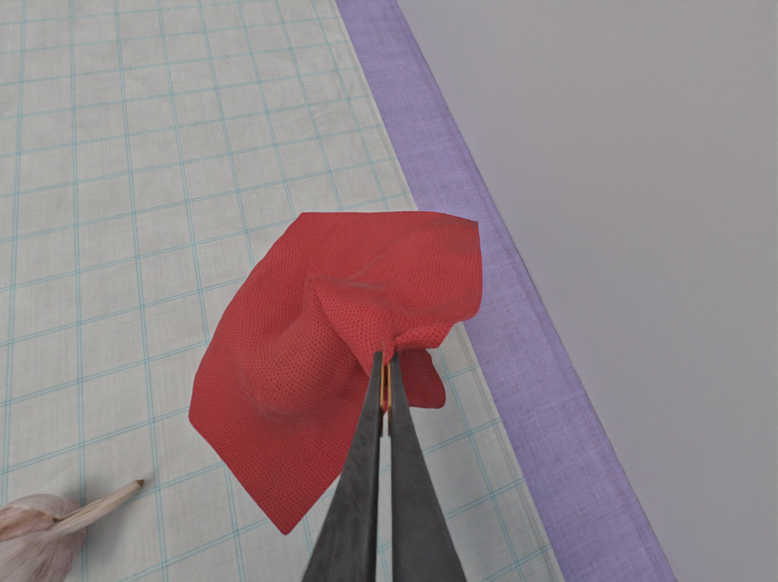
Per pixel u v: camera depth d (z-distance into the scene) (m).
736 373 0.117
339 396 0.163
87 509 0.144
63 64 0.250
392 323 0.123
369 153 0.254
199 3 0.290
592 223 0.162
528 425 0.197
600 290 0.170
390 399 0.084
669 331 0.138
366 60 0.290
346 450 0.180
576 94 0.149
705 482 0.143
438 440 0.188
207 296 0.201
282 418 0.159
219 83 0.261
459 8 0.220
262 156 0.241
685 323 0.130
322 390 0.149
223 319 0.174
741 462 0.125
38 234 0.203
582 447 0.197
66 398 0.174
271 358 0.146
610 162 0.142
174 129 0.241
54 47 0.254
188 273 0.205
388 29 0.307
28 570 0.120
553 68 0.157
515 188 0.218
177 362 0.187
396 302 0.144
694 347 0.129
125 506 0.161
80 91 0.243
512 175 0.217
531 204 0.206
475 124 0.244
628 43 0.120
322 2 0.309
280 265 0.200
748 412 0.117
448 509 0.177
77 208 0.211
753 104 0.092
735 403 0.120
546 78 0.163
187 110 0.248
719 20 0.094
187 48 0.270
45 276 0.195
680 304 0.130
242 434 0.172
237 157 0.239
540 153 0.184
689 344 0.131
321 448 0.178
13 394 0.172
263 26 0.289
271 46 0.281
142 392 0.179
